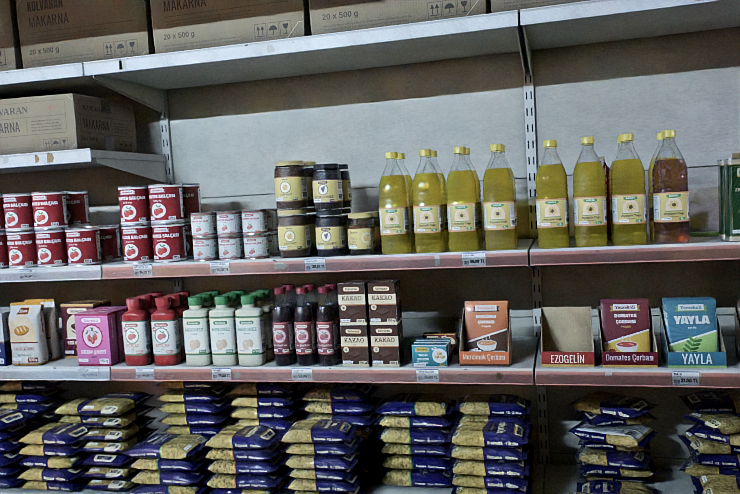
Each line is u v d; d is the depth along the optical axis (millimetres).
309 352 2056
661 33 2083
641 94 2154
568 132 2216
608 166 2195
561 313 1982
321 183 1994
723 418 1973
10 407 2546
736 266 2129
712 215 2133
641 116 2159
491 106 2269
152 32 2115
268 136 2470
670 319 1855
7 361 2325
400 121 2347
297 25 1973
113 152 2265
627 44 2152
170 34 2075
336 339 2051
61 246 2266
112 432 2279
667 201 1772
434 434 2157
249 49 1998
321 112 2414
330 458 2059
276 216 2177
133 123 2483
